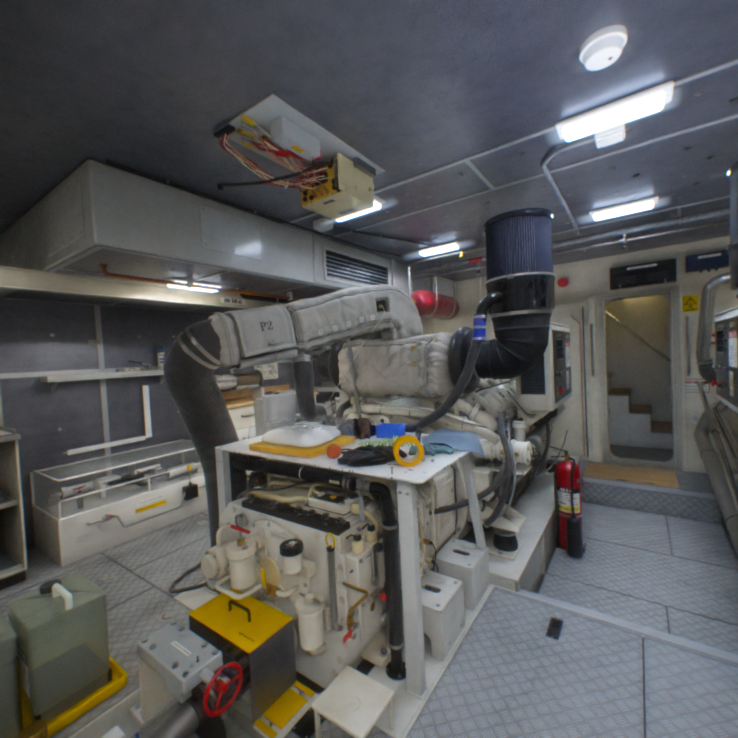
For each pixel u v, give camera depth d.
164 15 0.964
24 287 1.921
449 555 1.925
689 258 3.408
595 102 1.395
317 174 1.658
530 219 1.877
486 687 1.395
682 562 2.500
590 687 1.377
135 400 3.284
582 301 3.988
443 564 1.882
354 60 1.136
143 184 1.750
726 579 2.307
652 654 1.510
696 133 1.647
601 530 2.973
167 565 2.361
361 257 3.098
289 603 1.550
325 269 2.736
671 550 2.659
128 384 3.242
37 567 2.431
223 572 1.661
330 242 2.806
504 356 1.995
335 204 1.759
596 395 3.947
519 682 1.410
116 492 2.680
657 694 1.340
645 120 1.527
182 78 1.174
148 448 3.273
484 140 1.602
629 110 1.384
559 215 2.566
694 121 1.556
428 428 2.277
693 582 2.291
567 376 2.848
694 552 2.611
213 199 2.036
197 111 1.328
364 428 1.933
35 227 2.005
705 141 1.718
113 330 3.160
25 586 2.223
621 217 2.679
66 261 1.824
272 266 2.354
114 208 1.650
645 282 3.580
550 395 2.391
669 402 4.127
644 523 3.056
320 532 1.457
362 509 1.437
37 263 2.021
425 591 1.645
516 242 1.893
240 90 1.236
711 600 2.129
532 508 2.771
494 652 1.553
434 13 0.995
